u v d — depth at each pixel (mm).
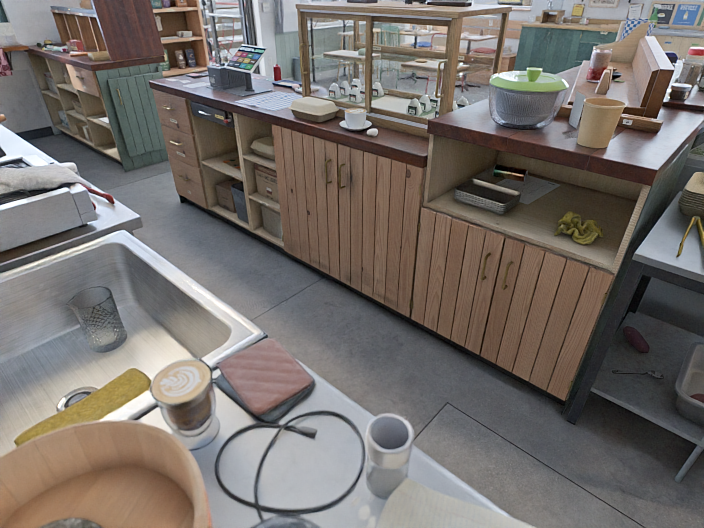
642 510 1488
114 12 3569
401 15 1763
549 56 6403
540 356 1742
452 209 1784
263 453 670
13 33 4354
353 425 710
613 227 1651
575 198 1866
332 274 2476
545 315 1651
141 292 1247
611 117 1311
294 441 693
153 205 3495
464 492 624
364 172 1986
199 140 2951
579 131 1395
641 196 1291
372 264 2207
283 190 2468
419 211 1869
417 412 1826
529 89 1417
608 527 1443
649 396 1614
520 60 6693
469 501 613
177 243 2995
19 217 1143
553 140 1437
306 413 729
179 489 612
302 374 781
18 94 4704
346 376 1992
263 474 648
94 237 1274
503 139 1481
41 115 4921
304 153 2215
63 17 4579
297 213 2468
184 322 1097
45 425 910
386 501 613
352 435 702
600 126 1330
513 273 1671
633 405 1581
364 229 2141
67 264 1157
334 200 2205
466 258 1793
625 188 1857
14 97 4689
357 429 704
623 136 1469
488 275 1754
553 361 1710
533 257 1587
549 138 1455
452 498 615
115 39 3624
